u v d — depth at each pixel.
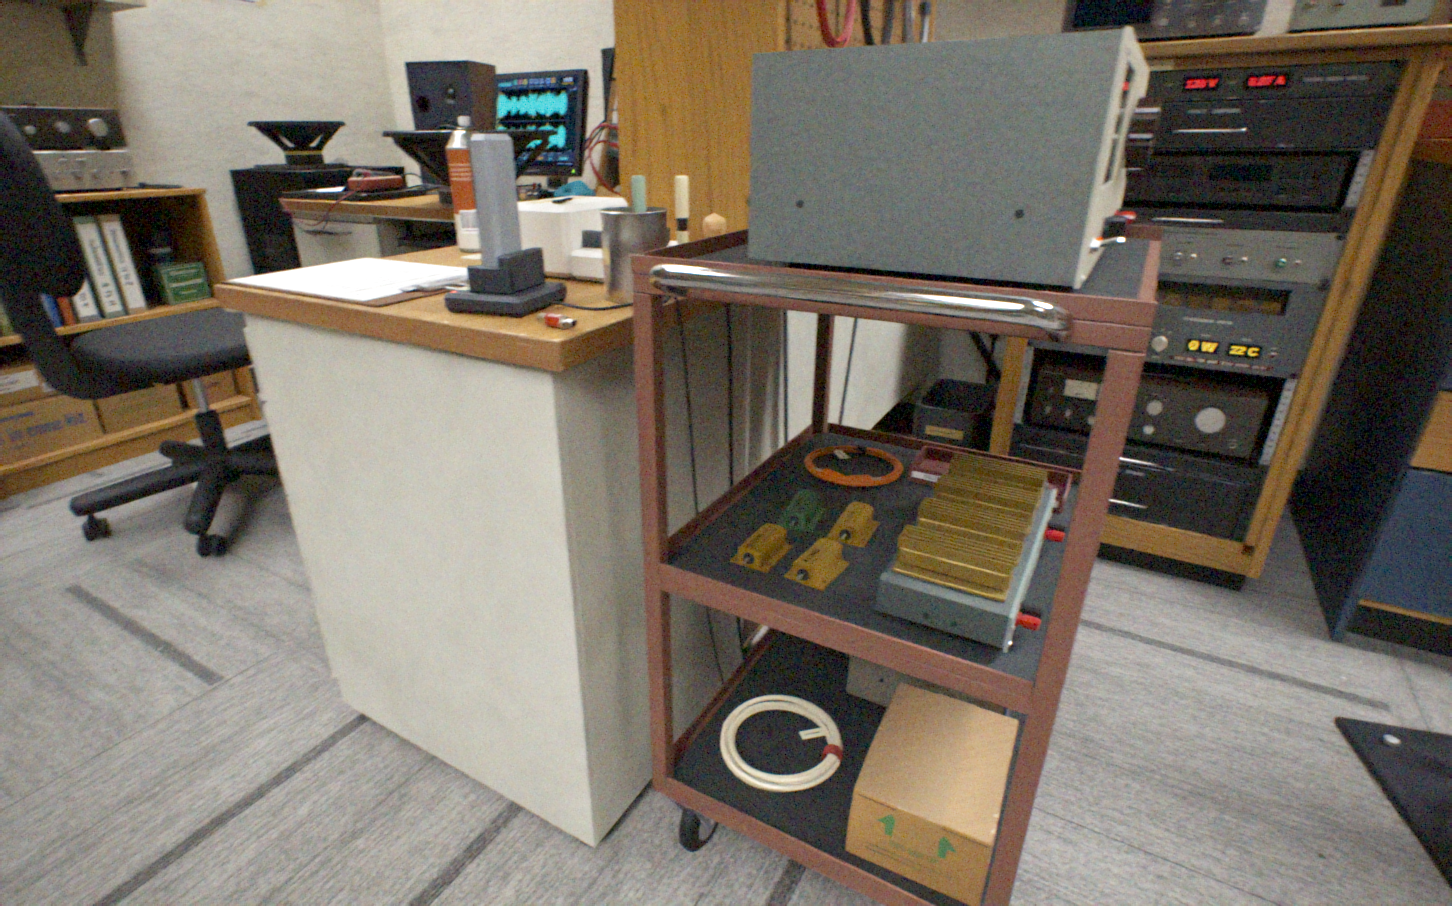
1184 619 1.493
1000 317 0.480
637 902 0.949
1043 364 1.658
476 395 0.792
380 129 3.109
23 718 1.259
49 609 1.552
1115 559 1.693
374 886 0.971
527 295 0.777
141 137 2.392
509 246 0.791
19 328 1.535
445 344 0.767
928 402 1.922
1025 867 0.990
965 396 1.989
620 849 1.021
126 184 2.146
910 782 0.819
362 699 1.205
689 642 1.115
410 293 0.885
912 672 0.685
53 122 1.982
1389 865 0.989
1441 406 1.211
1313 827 1.044
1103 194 0.556
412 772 1.147
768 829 0.867
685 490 1.008
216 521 1.906
